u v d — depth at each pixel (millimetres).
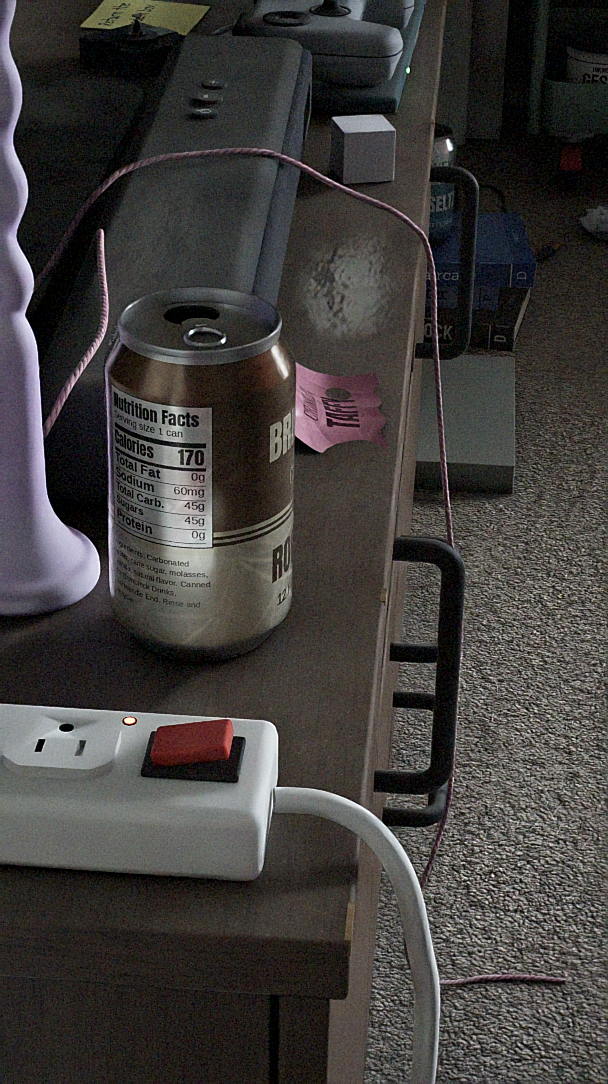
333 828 670
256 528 726
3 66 698
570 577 1859
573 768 1605
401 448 923
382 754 1168
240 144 1076
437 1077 1312
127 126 1243
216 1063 658
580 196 2720
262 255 960
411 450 1544
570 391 2199
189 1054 657
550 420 2137
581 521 1950
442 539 1316
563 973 1399
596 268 2502
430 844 1519
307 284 1067
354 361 985
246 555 729
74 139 1219
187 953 627
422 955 657
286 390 714
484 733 1644
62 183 1153
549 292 2434
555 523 1946
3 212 725
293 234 1128
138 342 699
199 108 1120
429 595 1828
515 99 3049
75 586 782
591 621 1795
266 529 730
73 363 837
